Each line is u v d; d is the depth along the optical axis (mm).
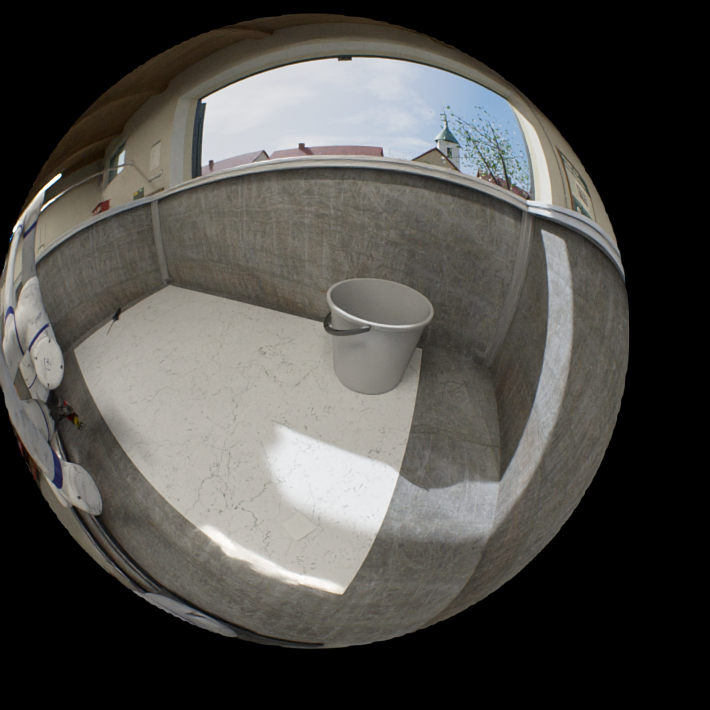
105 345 758
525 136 327
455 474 389
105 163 1592
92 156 1194
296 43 351
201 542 257
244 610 104
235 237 952
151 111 907
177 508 313
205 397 595
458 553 200
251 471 426
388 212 647
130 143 1230
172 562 178
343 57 546
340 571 232
